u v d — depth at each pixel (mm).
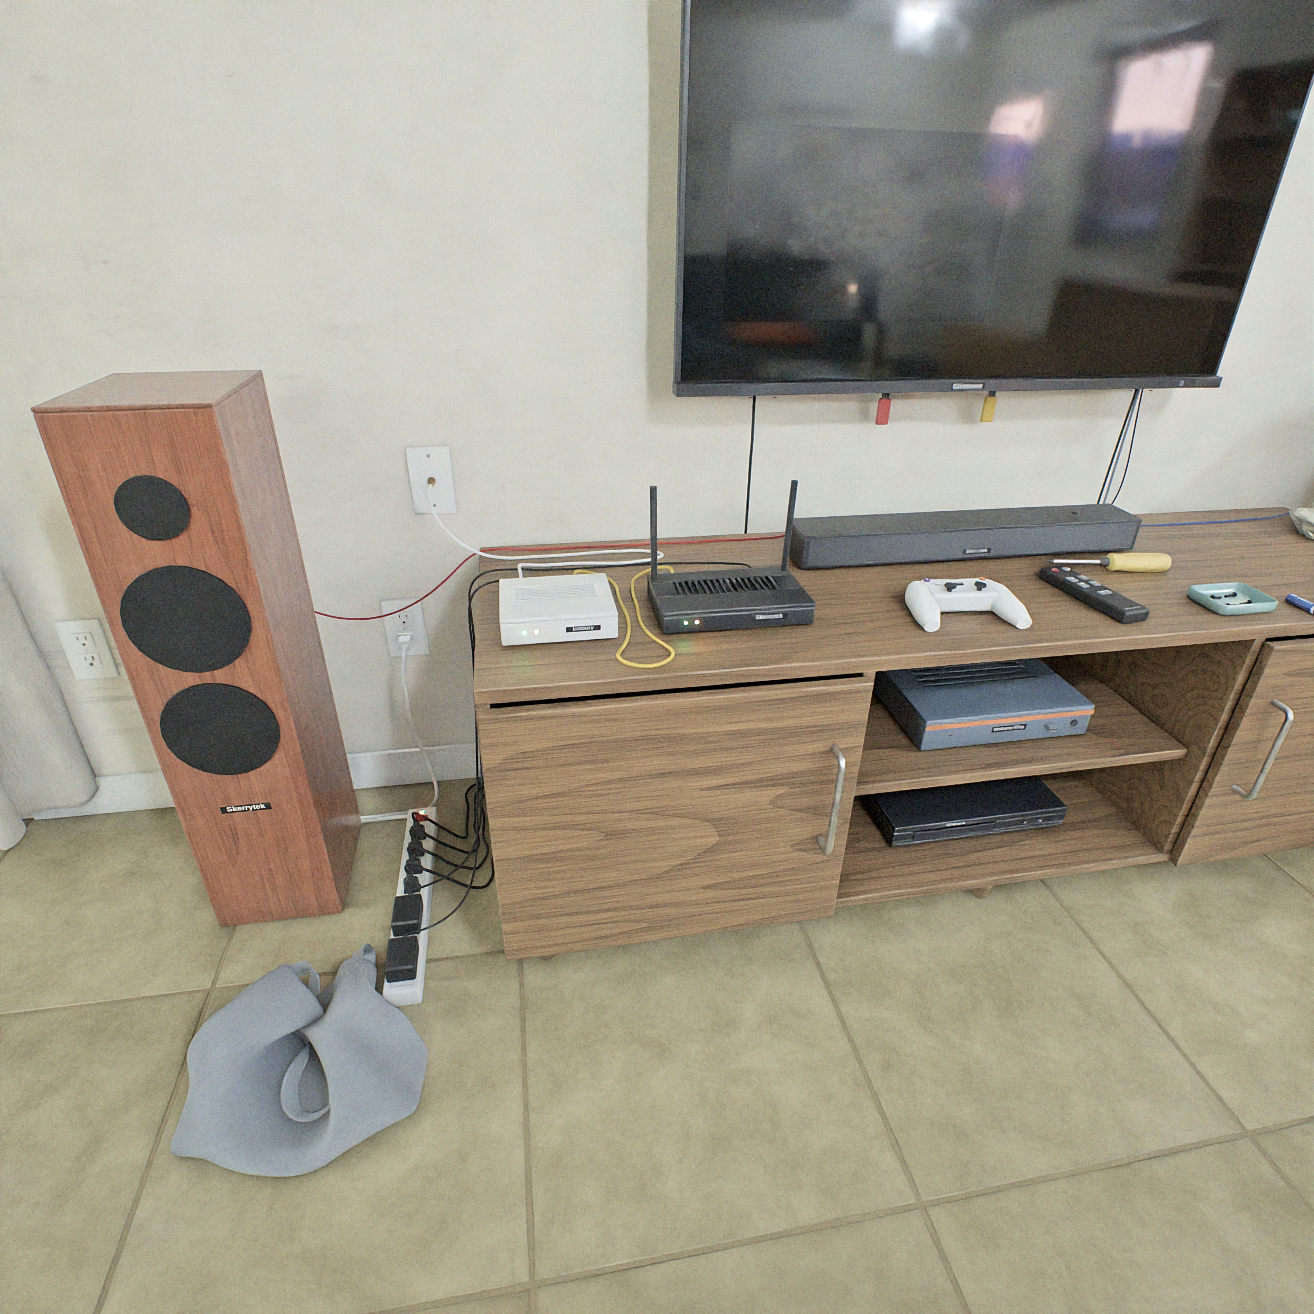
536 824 1004
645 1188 923
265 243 1101
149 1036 1082
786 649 1014
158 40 975
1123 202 1176
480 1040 1088
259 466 1030
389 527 1328
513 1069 1051
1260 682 1120
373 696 1476
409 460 1274
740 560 1275
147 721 1053
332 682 1447
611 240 1179
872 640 1039
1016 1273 850
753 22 986
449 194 1113
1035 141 1113
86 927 1246
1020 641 1043
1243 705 1148
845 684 988
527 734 935
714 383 1195
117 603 970
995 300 1214
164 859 1381
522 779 966
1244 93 1131
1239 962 1218
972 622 1090
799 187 1088
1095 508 1350
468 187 1113
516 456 1309
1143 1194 922
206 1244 863
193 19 971
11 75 965
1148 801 1329
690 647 1015
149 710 1046
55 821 1461
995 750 1225
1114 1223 894
